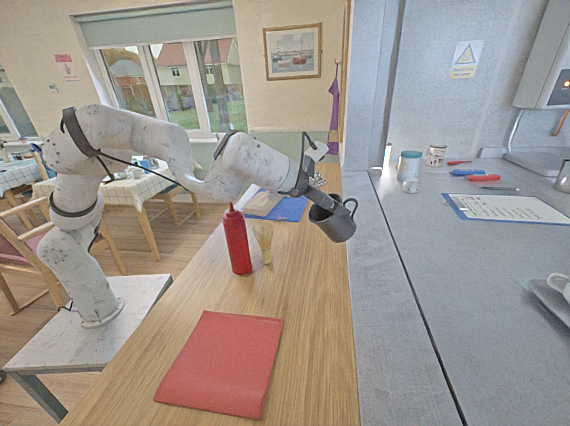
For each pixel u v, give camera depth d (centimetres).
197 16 243.4
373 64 111.6
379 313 52.2
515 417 35.7
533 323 48.7
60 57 276.4
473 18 118.5
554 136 133.3
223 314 53.4
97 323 76.3
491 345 45.1
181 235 262.3
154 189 208.1
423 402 37.6
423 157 151.1
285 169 44.2
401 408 37.1
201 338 48.8
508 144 137.9
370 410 37.0
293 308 54.6
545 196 96.8
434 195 102.8
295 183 45.8
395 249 71.4
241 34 238.0
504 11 115.7
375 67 112.0
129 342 49.3
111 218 306.9
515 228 78.2
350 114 122.8
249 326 50.5
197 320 53.1
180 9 239.9
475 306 52.8
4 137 360.1
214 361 44.5
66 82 288.7
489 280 59.2
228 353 45.7
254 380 41.2
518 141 139.2
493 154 142.0
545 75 110.8
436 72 130.4
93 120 46.1
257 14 228.6
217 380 41.5
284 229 84.7
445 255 68.2
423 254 69.0
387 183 117.3
